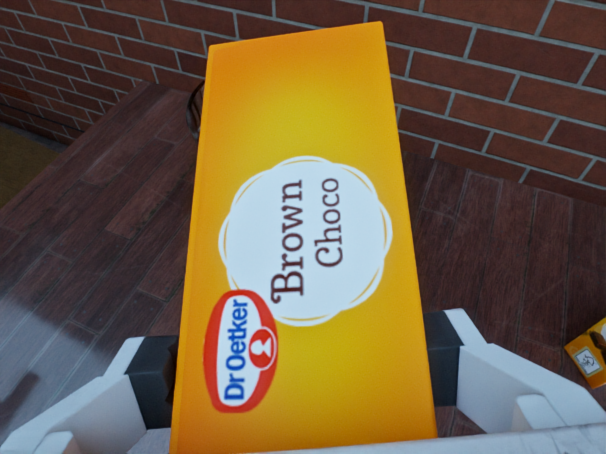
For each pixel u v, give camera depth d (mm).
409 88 953
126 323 587
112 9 1159
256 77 131
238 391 94
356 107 120
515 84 840
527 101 856
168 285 622
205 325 101
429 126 1008
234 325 100
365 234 104
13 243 675
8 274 639
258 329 99
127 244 669
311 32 135
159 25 1131
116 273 637
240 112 126
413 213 695
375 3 839
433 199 713
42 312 599
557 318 577
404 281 98
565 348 549
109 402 90
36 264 649
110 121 858
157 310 598
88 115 1651
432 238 664
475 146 994
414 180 740
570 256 638
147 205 718
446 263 636
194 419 93
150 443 493
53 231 688
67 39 1345
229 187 116
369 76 124
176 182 749
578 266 627
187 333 101
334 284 100
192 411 94
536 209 695
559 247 649
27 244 673
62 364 552
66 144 1934
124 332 578
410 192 724
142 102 895
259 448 88
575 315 579
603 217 682
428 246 655
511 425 76
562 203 702
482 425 91
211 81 133
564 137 879
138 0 1095
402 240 102
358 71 125
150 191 737
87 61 1389
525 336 563
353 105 120
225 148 122
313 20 926
